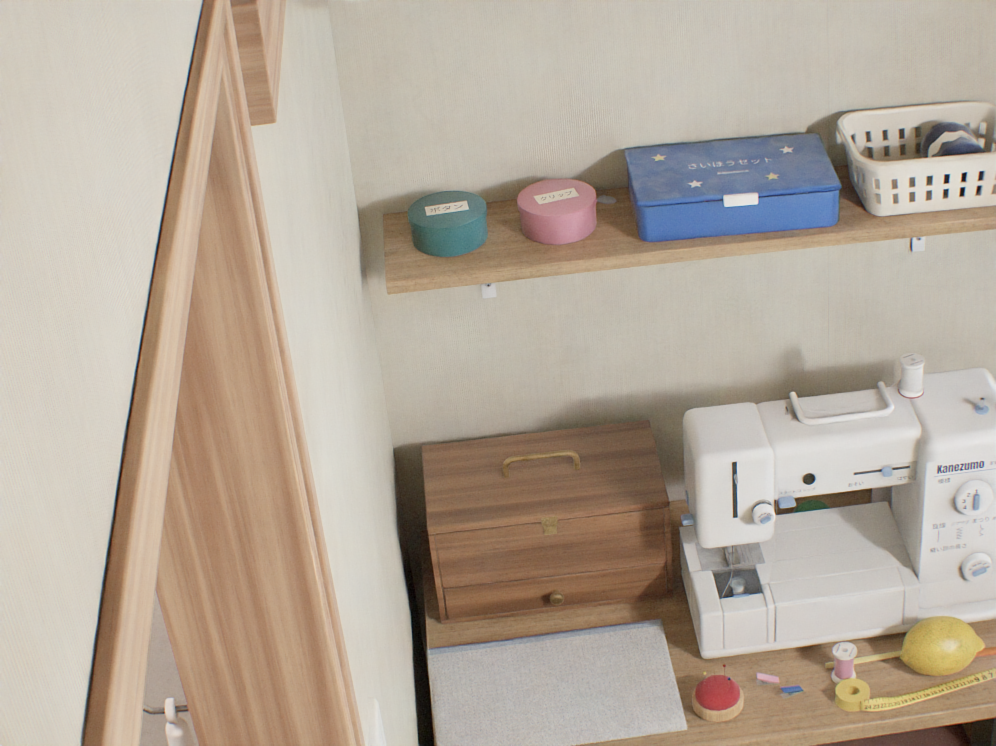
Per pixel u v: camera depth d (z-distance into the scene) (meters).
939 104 2.215
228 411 1.109
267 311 1.073
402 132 2.204
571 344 2.394
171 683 2.066
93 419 0.565
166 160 0.771
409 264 2.153
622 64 2.174
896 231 2.133
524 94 2.188
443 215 2.157
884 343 2.429
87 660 0.514
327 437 1.439
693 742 2.137
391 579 2.071
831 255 2.346
